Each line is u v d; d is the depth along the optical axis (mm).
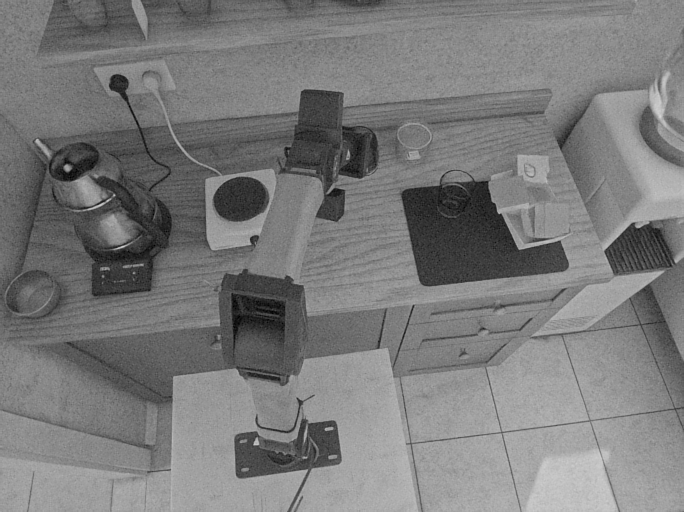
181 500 794
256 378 548
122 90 984
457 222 1037
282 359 508
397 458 816
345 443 830
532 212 969
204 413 862
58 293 960
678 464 1577
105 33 741
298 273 525
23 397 1018
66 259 1029
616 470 1577
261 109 1118
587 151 1154
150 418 1678
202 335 1100
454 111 1153
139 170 1140
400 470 806
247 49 967
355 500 786
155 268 1011
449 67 1063
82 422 1248
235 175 1058
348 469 810
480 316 1170
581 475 1575
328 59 1011
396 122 1167
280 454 754
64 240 1052
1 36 875
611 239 1109
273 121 1122
